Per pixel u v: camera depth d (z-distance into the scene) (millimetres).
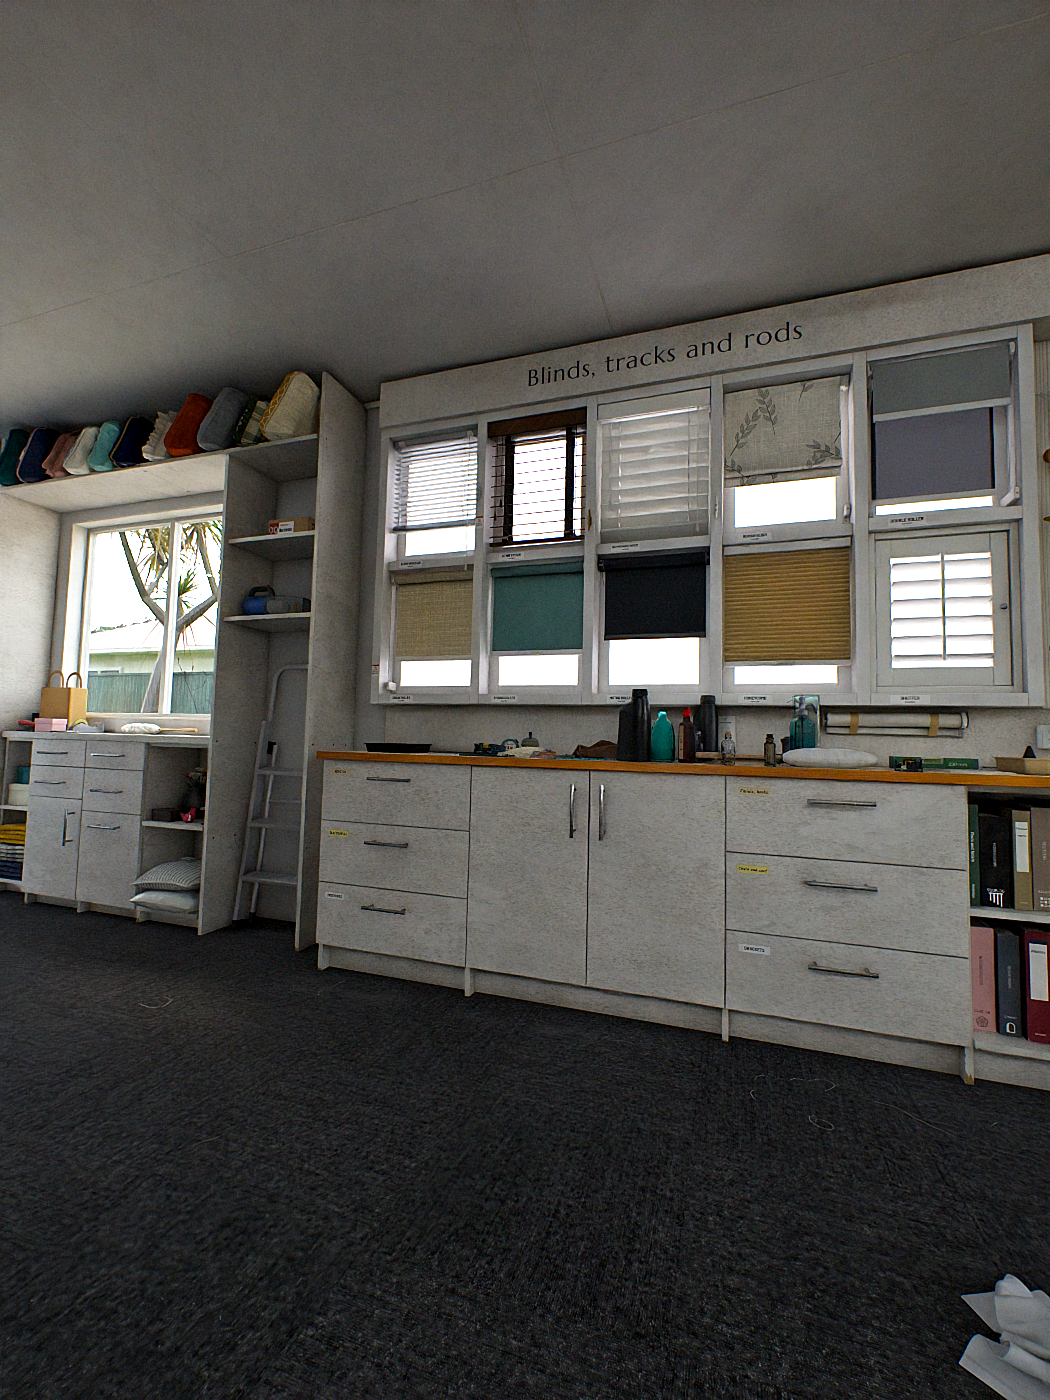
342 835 2244
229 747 2758
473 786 2087
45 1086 1479
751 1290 973
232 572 2773
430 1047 1713
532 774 2021
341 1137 1319
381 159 1670
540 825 2000
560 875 1966
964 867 1611
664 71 1434
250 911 2763
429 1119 1389
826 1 1291
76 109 1556
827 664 2094
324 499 2597
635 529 2331
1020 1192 1205
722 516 2256
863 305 2068
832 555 2119
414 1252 1029
